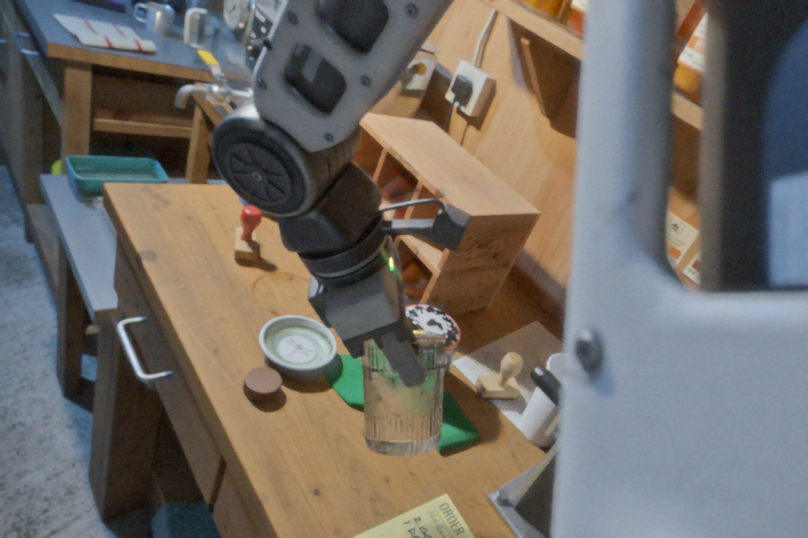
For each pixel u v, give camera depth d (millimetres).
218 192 889
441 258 759
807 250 63
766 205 69
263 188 325
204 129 1248
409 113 1132
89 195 1113
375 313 370
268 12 929
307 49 274
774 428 54
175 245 740
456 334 693
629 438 67
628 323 70
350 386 662
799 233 64
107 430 1078
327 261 364
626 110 75
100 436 1131
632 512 65
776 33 71
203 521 1154
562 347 945
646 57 74
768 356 55
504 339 890
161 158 1893
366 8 247
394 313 374
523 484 643
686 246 832
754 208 71
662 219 74
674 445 62
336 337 726
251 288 734
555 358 714
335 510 526
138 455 1152
